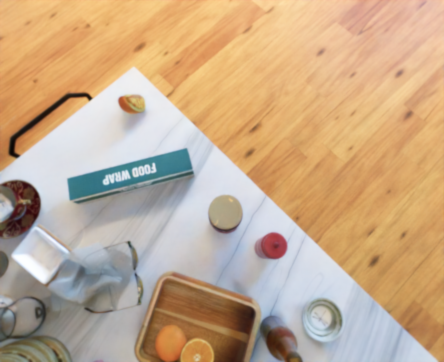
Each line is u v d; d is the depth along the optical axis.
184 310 0.667
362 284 1.487
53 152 0.793
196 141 0.791
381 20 1.906
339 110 1.745
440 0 1.931
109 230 0.734
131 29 1.935
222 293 0.642
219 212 0.610
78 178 0.708
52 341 0.643
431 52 1.833
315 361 0.647
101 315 0.682
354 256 1.524
